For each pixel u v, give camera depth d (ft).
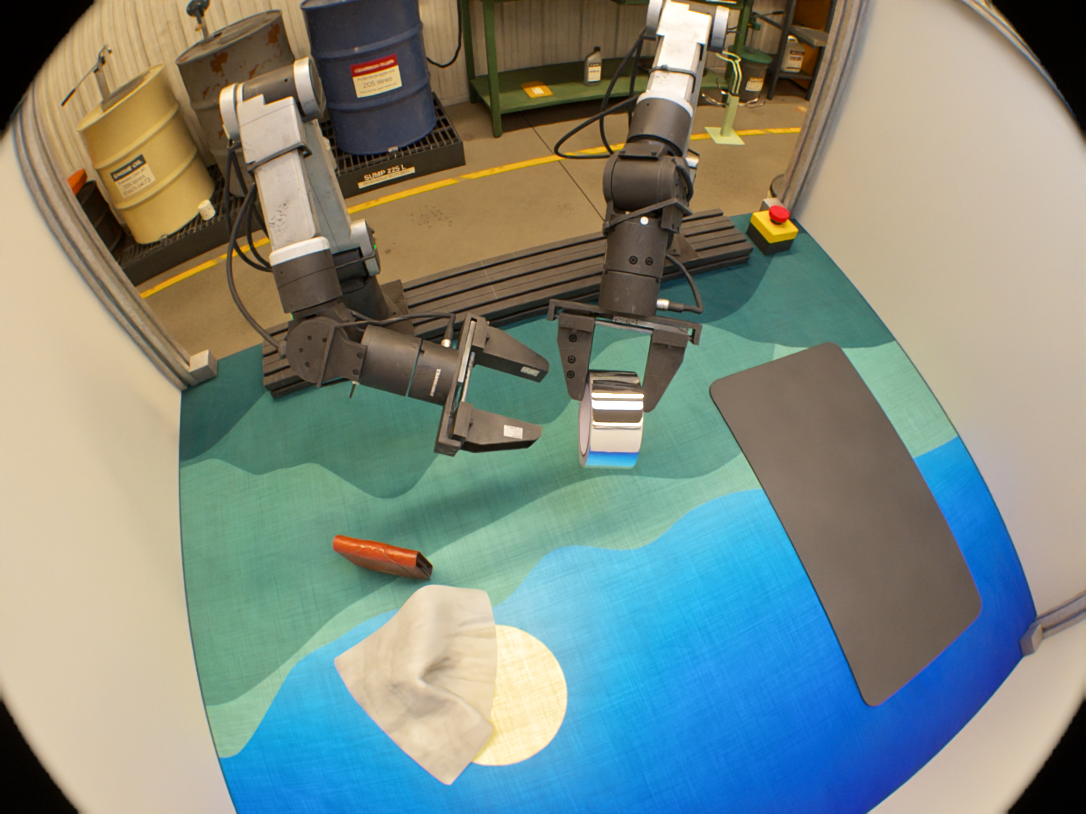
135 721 1.149
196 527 2.064
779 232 2.773
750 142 8.705
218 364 2.541
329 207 1.785
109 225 6.505
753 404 2.360
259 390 2.446
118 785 0.821
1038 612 1.671
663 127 1.372
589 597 1.944
